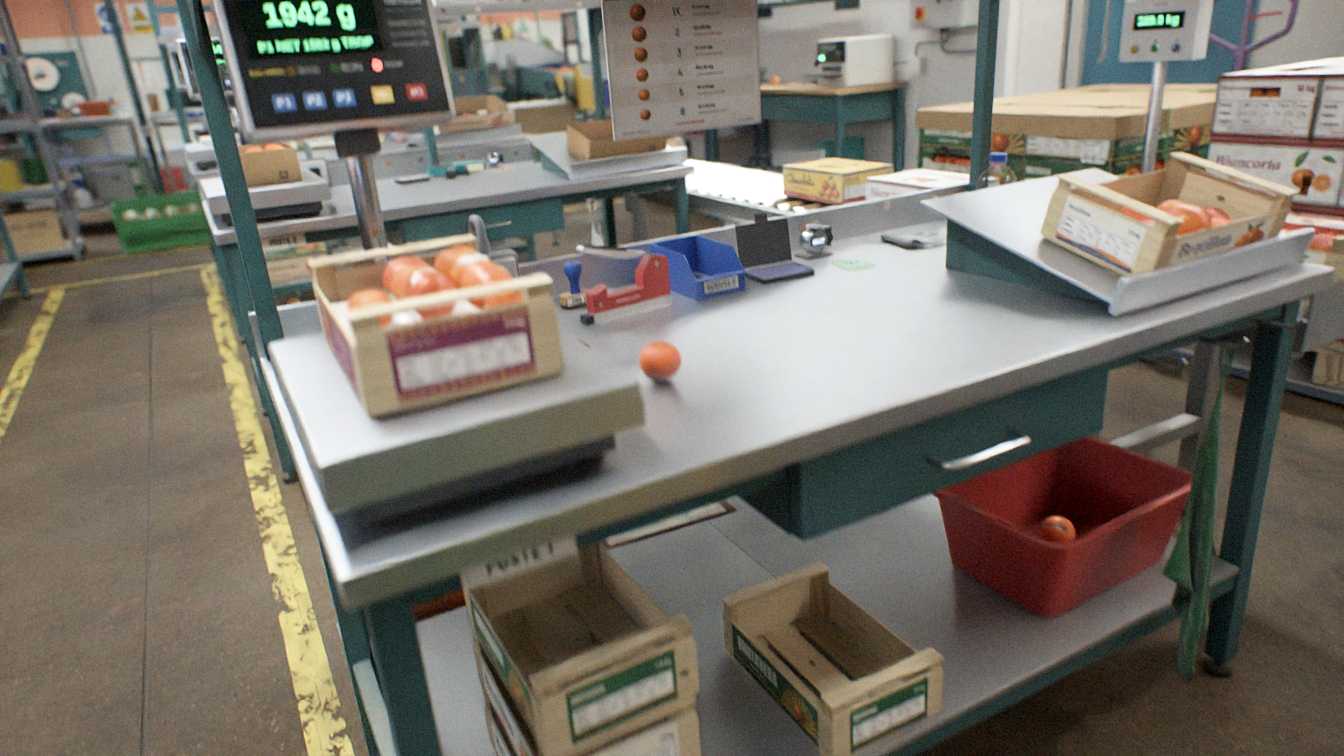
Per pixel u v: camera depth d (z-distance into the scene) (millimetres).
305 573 2302
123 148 9776
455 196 2836
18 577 2391
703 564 1757
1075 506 1819
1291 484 2387
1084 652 1476
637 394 919
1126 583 1611
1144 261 1309
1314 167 2728
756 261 1667
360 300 923
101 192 9189
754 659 1405
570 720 1015
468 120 4477
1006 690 1389
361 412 881
